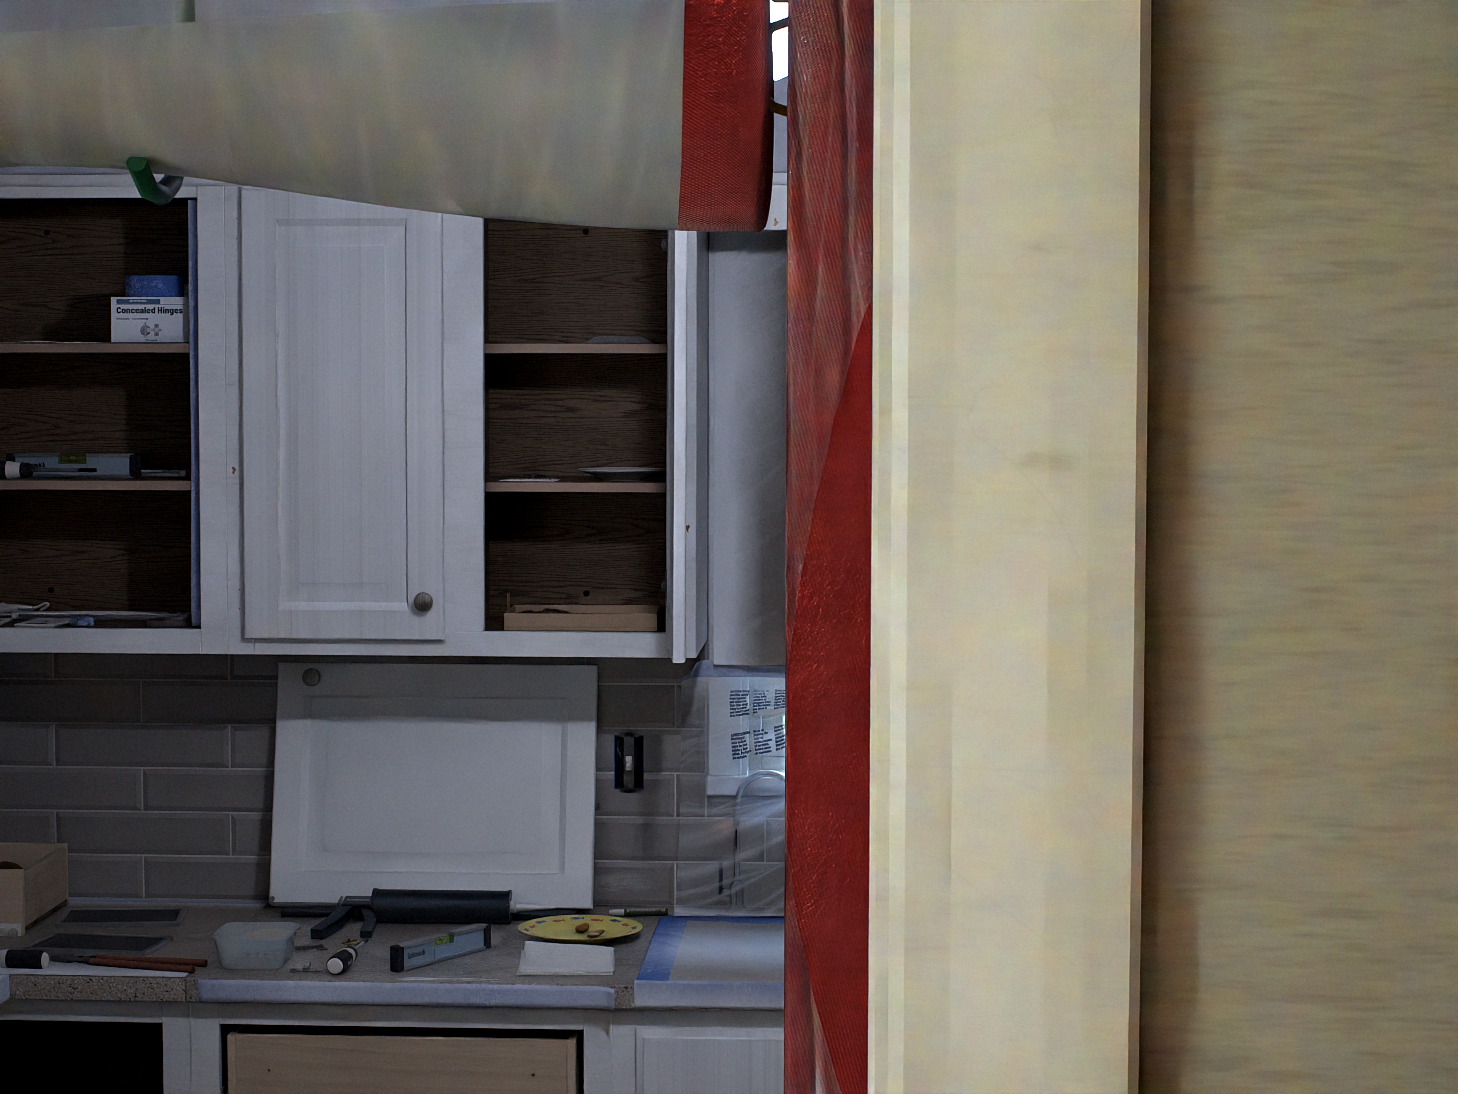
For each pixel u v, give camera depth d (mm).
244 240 4557
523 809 4845
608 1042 4329
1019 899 736
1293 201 735
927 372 732
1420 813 744
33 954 4373
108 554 4931
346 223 4553
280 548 4595
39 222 4899
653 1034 4308
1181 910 749
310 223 4555
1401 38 731
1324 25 732
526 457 4883
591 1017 4327
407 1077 4349
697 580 4610
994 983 739
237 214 4576
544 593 4897
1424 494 739
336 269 4554
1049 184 722
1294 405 739
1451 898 745
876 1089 755
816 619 1020
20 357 4917
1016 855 735
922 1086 744
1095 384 724
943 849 740
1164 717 746
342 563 4584
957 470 733
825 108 1008
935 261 730
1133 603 727
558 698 4878
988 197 726
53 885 4799
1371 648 742
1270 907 748
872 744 751
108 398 4913
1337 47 732
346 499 4577
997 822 736
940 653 736
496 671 4887
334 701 4900
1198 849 748
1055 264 723
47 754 4958
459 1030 4807
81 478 4717
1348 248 736
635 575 4887
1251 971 749
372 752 4874
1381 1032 748
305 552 4586
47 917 4787
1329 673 743
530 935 4663
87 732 4952
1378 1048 749
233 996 4322
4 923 4626
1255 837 747
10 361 4918
